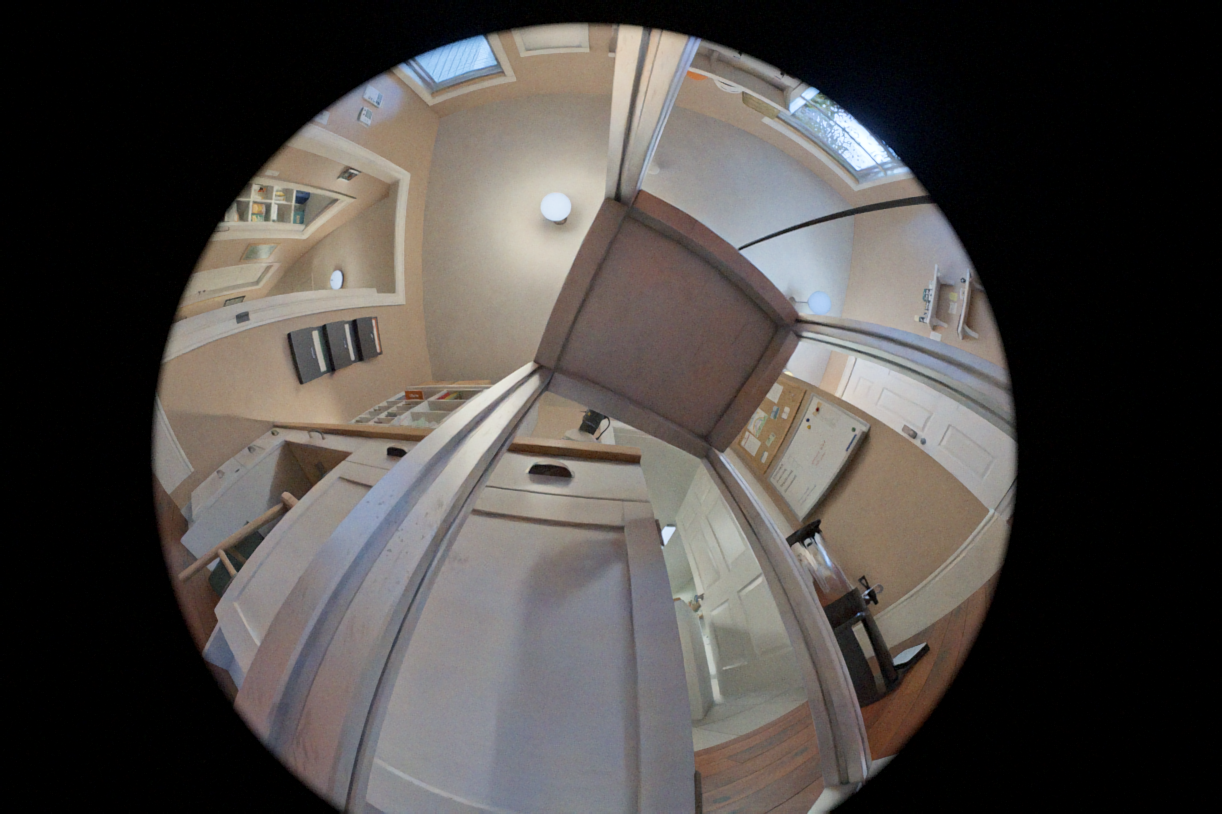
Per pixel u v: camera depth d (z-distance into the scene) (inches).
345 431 18.55
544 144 26.71
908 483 11.75
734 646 39.25
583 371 14.03
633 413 14.05
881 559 14.39
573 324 12.08
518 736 3.75
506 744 3.37
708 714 21.93
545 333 11.35
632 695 5.48
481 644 6.74
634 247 9.19
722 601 51.59
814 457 35.36
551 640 7.44
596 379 14.31
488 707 4.52
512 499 14.12
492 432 5.41
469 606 8.10
